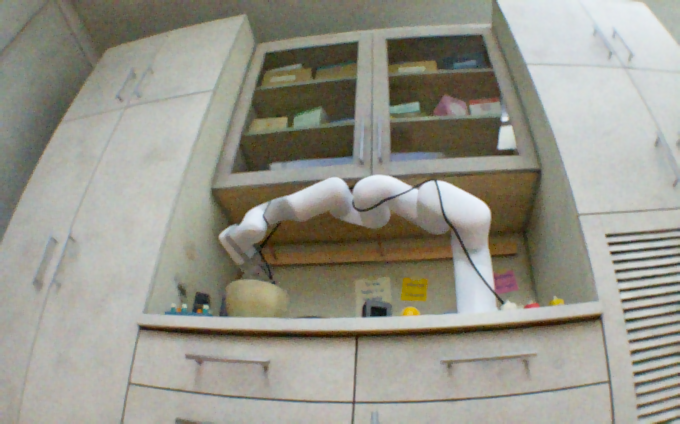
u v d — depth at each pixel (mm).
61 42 2230
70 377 997
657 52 1354
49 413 938
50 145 1630
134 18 2351
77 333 1075
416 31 1894
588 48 1405
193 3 2290
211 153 1559
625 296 885
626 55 1360
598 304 865
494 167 1386
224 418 894
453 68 1841
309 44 1961
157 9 2310
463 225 1065
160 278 1186
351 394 888
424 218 1161
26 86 1972
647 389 748
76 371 1006
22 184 1986
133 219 1277
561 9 1579
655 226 962
